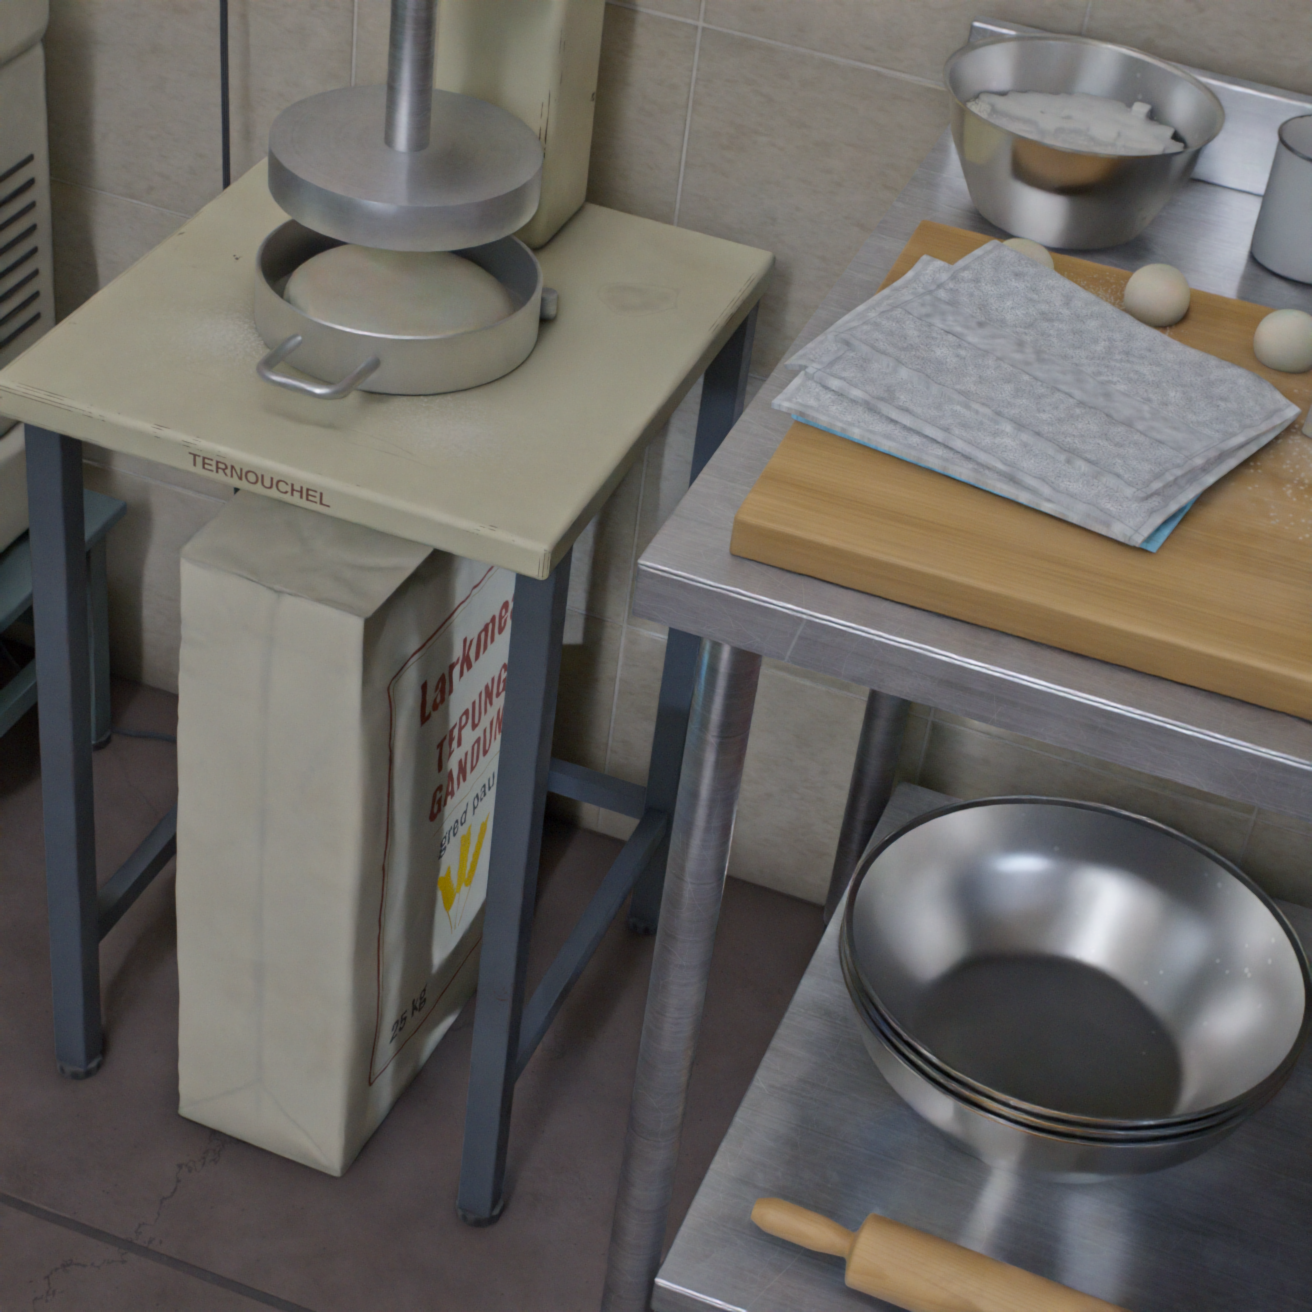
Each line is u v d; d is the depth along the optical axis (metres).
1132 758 1.395
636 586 1.450
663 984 1.663
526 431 1.779
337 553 1.853
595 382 1.842
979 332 1.584
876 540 1.431
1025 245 1.670
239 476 1.725
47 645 1.931
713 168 2.095
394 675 1.889
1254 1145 2.000
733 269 2.003
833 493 1.465
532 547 1.673
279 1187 2.141
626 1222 1.806
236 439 1.730
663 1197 1.790
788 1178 1.919
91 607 2.453
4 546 2.304
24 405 1.759
